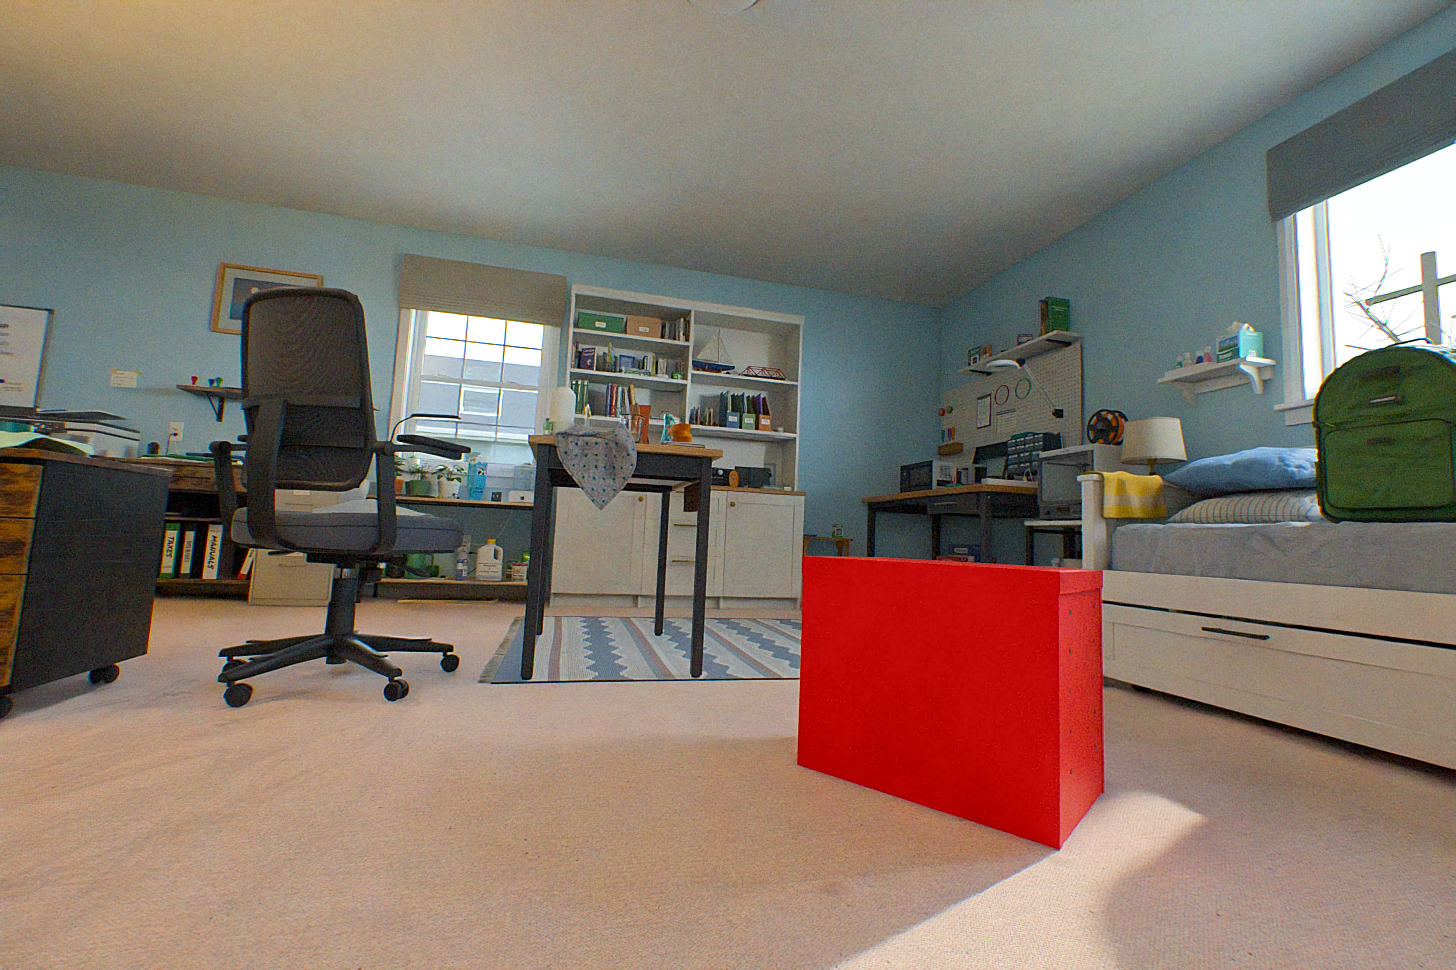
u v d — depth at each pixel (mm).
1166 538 2026
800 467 4773
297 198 3899
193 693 1616
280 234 3999
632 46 2568
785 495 4247
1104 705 1923
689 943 708
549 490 2783
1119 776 1308
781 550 4215
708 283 4708
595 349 4225
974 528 4595
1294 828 1088
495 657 2229
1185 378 2950
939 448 4943
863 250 4256
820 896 814
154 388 3756
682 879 840
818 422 4842
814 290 4928
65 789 1029
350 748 1273
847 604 1251
